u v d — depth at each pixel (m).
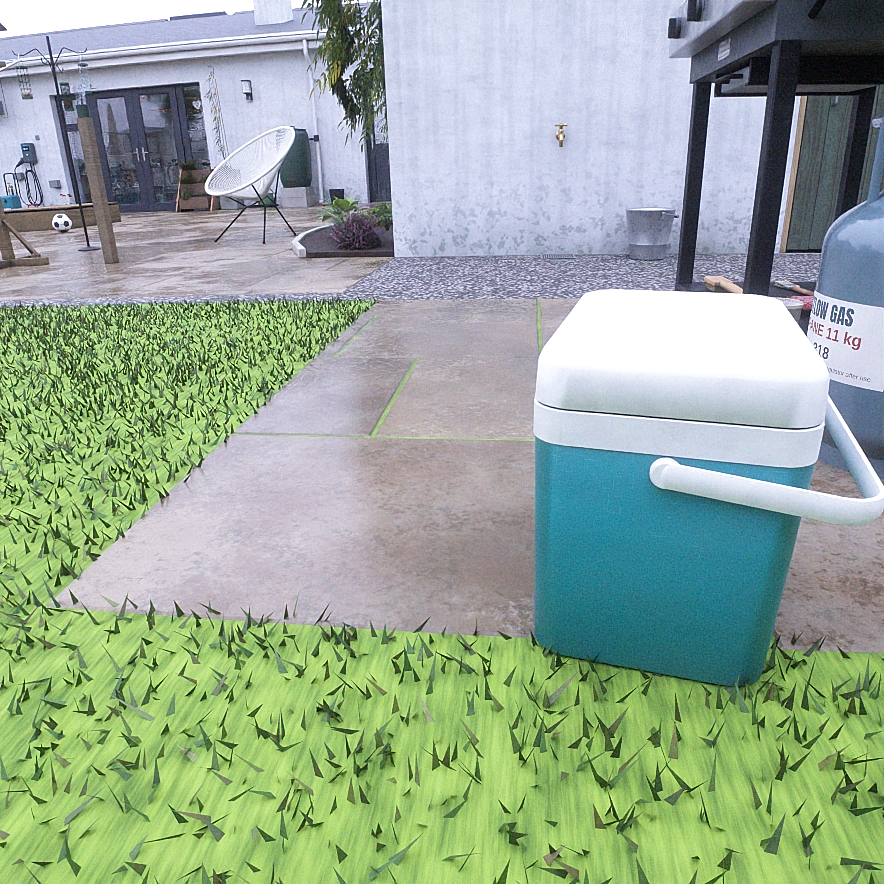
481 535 0.962
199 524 1.019
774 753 0.588
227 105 11.115
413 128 3.790
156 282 3.492
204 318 2.532
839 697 0.647
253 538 0.975
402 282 3.165
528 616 0.785
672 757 0.590
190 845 0.524
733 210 3.739
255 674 0.711
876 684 0.660
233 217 9.002
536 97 3.645
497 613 0.792
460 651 0.736
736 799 0.547
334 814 0.549
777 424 0.545
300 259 4.155
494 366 1.771
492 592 0.832
